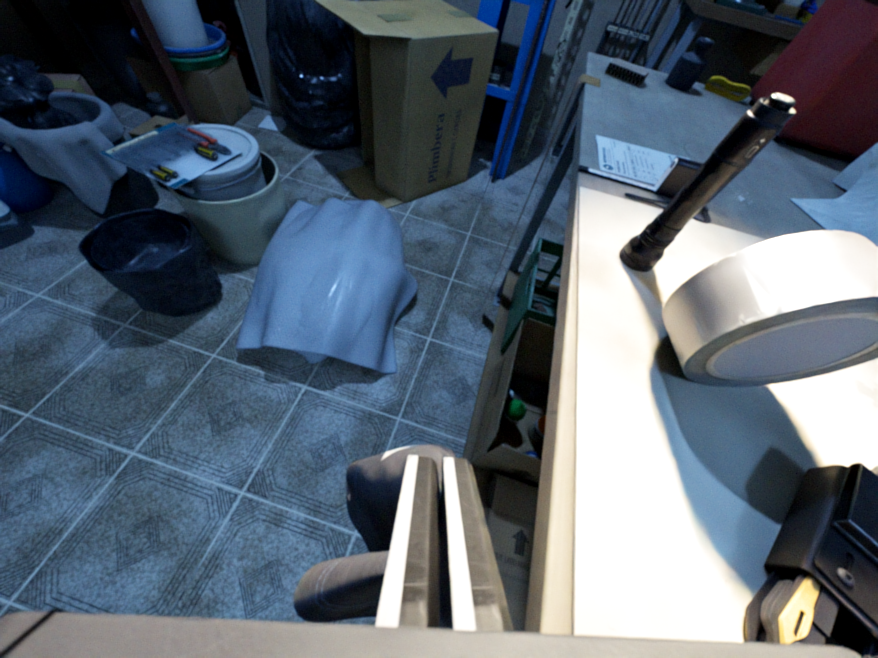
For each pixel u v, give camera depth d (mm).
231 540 781
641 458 207
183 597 715
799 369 216
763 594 168
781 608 154
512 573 615
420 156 1433
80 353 973
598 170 414
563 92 1888
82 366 953
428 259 1402
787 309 166
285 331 932
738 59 1582
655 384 240
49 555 722
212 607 713
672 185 388
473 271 1401
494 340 1010
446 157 1541
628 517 186
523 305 849
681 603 167
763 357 207
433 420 1015
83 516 767
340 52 1403
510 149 1697
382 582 104
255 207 1073
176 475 838
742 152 216
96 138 1049
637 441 213
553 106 1957
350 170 1661
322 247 1055
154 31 1344
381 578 100
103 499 790
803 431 236
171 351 1016
